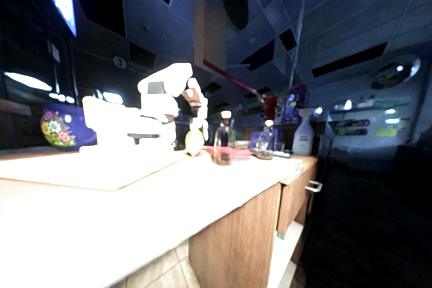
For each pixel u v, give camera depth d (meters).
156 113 0.162
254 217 0.299
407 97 2.441
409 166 1.821
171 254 0.788
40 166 0.099
